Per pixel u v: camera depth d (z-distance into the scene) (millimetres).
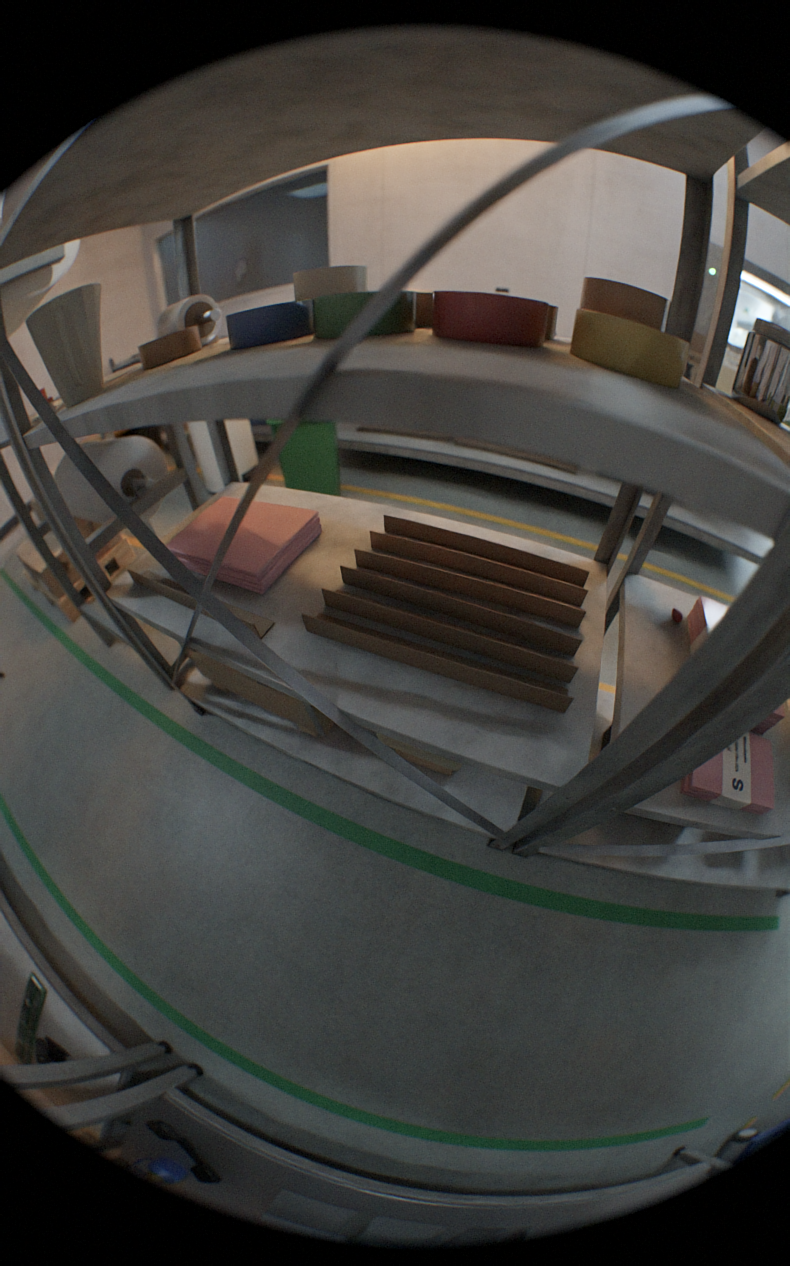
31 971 250
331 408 176
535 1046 472
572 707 489
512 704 493
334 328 275
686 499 141
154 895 655
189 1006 473
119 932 555
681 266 251
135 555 1508
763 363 240
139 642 734
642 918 664
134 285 1536
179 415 207
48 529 771
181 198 217
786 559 128
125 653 1147
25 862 576
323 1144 238
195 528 670
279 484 1904
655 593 644
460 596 619
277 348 265
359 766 829
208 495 1871
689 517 1444
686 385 274
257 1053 424
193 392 189
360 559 646
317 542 708
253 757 945
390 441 1754
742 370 277
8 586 1431
